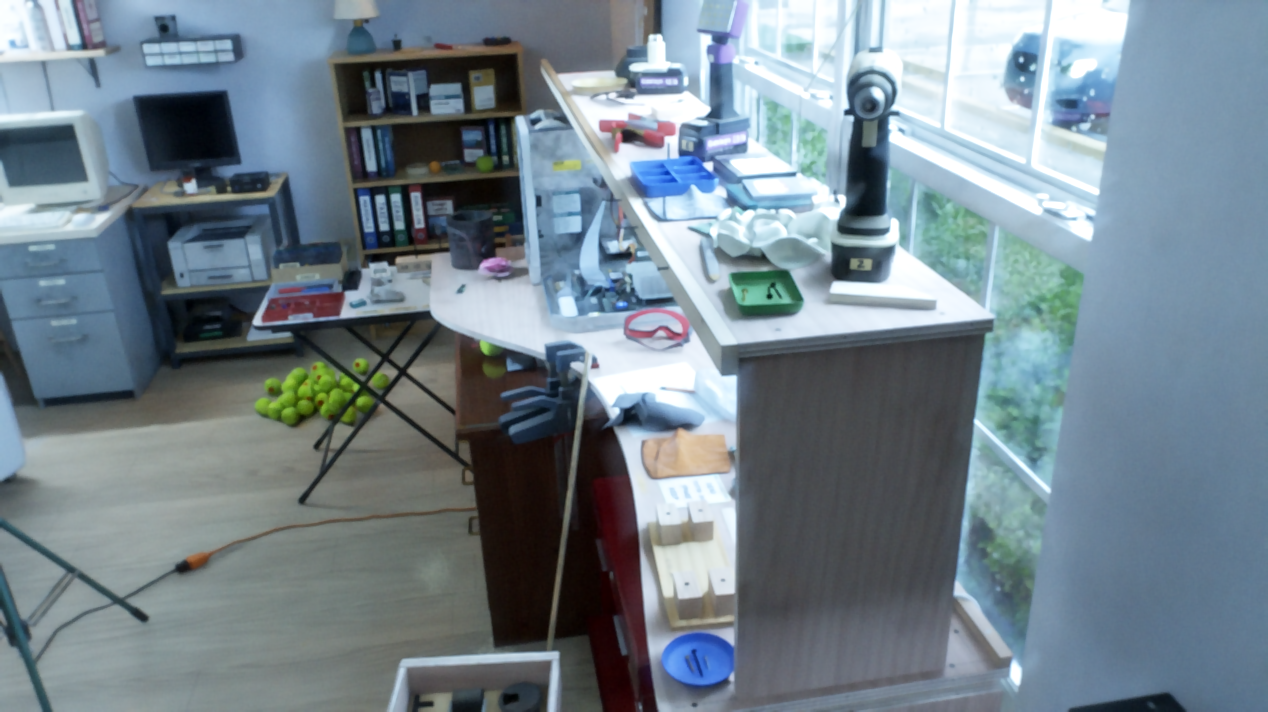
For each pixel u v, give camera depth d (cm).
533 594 253.5
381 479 338.7
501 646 258.4
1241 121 85.2
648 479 173.5
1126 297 103.0
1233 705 93.4
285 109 434.1
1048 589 124.0
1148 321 99.9
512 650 257.2
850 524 116.0
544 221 282.0
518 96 443.1
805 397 108.0
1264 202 83.6
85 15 389.6
